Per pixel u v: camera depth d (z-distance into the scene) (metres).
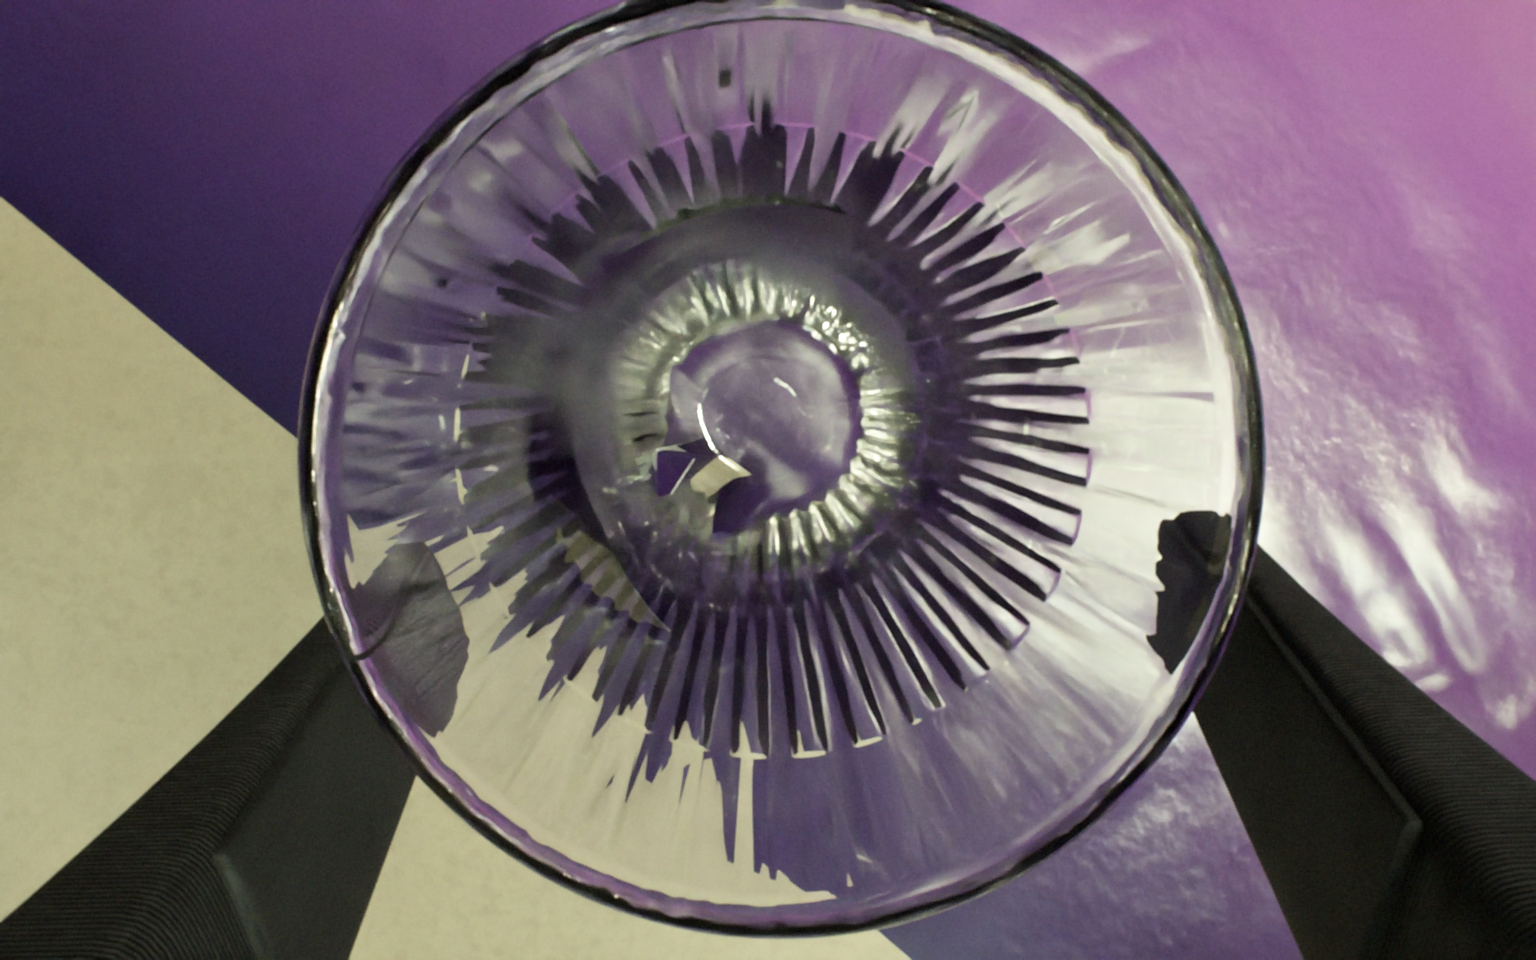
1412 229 0.228
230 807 0.073
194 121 0.227
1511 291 0.229
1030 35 0.226
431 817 0.238
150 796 0.073
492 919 0.240
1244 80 0.226
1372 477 0.232
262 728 0.080
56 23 0.226
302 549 0.234
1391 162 0.228
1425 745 0.069
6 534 0.234
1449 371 0.230
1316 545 0.233
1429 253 0.229
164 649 0.236
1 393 0.232
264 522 0.234
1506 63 0.226
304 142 0.227
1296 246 0.229
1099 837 0.237
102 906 0.064
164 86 0.227
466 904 0.239
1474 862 0.061
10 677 0.236
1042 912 0.238
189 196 0.228
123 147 0.228
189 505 0.233
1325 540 0.233
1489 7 0.225
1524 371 0.230
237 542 0.234
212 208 0.228
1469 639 0.234
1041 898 0.238
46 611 0.235
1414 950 0.066
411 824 0.238
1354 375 0.231
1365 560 0.233
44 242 0.230
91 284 0.230
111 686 0.236
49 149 0.228
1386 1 0.225
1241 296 0.229
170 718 0.237
